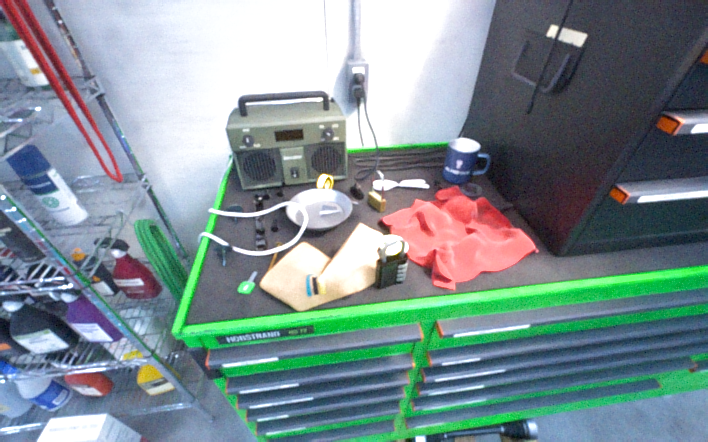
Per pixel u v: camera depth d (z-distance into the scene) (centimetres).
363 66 86.6
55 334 89.8
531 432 123.8
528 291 56.8
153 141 97.6
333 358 64.6
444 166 84.0
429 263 60.5
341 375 64.3
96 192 106.4
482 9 86.0
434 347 67.7
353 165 91.3
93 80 78.7
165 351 130.1
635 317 71.8
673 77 40.3
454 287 57.5
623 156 48.0
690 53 38.4
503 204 77.2
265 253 62.9
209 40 82.0
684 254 64.4
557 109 59.4
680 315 75.0
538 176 66.1
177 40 81.1
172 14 77.4
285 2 78.9
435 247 63.3
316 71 90.6
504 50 73.6
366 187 82.6
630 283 59.7
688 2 37.8
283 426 81.8
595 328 72.4
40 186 71.7
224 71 87.3
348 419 83.3
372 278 57.5
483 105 84.7
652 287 63.2
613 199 54.1
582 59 53.0
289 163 77.7
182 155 101.9
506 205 74.4
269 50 85.4
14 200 55.9
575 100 55.2
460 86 99.4
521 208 72.7
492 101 80.3
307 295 52.2
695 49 38.2
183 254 122.9
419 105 101.7
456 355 67.4
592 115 52.1
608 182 51.2
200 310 53.7
